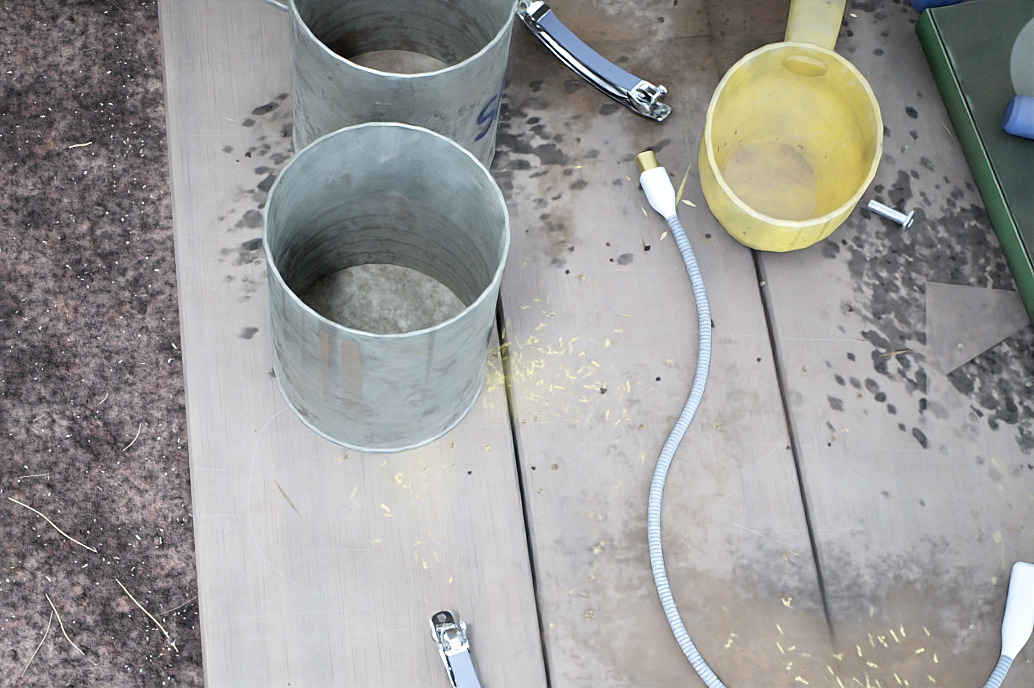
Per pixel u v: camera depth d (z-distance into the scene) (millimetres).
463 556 730
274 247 688
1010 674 726
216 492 734
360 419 714
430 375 681
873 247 798
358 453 745
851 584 736
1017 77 817
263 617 715
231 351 759
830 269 792
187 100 804
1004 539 748
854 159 782
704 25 836
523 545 734
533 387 761
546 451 750
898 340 780
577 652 718
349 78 692
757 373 770
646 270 786
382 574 725
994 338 783
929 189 811
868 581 737
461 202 702
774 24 839
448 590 724
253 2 826
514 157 804
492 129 765
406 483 741
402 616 719
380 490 739
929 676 723
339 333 646
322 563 725
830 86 784
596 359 768
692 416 755
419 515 736
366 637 715
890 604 733
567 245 788
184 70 810
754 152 808
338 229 737
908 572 740
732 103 789
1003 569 743
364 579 724
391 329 763
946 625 732
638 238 792
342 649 712
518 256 785
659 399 763
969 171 816
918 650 727
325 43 788
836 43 838
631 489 746
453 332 655
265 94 808
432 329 641
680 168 807
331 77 699
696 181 805
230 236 779
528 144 806
